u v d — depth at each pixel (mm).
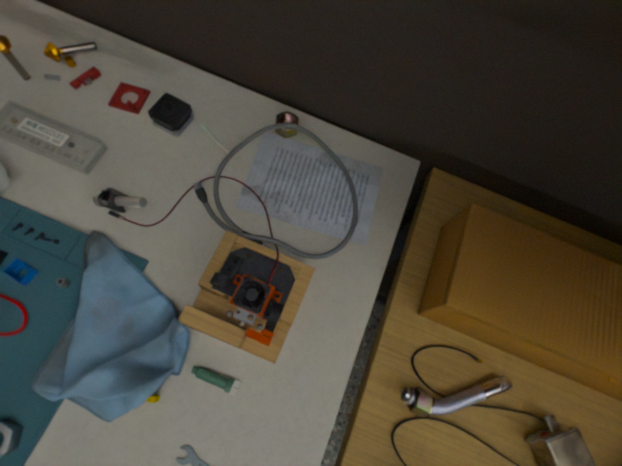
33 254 396
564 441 370
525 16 312
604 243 504
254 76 504
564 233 501
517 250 395
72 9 526
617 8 283
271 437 367
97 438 347
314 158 491
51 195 425
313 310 418
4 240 398
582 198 471
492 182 509
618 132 372
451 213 489
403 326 425
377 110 473
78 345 354
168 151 466
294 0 381
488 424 399
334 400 387
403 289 441
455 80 391
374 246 457
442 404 381
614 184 432
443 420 394
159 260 415
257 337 351
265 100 515
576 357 360
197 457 351
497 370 421
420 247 465
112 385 335
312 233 452
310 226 454
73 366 346
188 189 449
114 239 417
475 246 390
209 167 465
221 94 508
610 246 504
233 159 474
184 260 419
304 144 497
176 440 355
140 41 531
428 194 495
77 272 396
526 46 333
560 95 361
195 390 373
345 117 507
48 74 476
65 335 370
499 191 520
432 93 417
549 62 338
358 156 502
